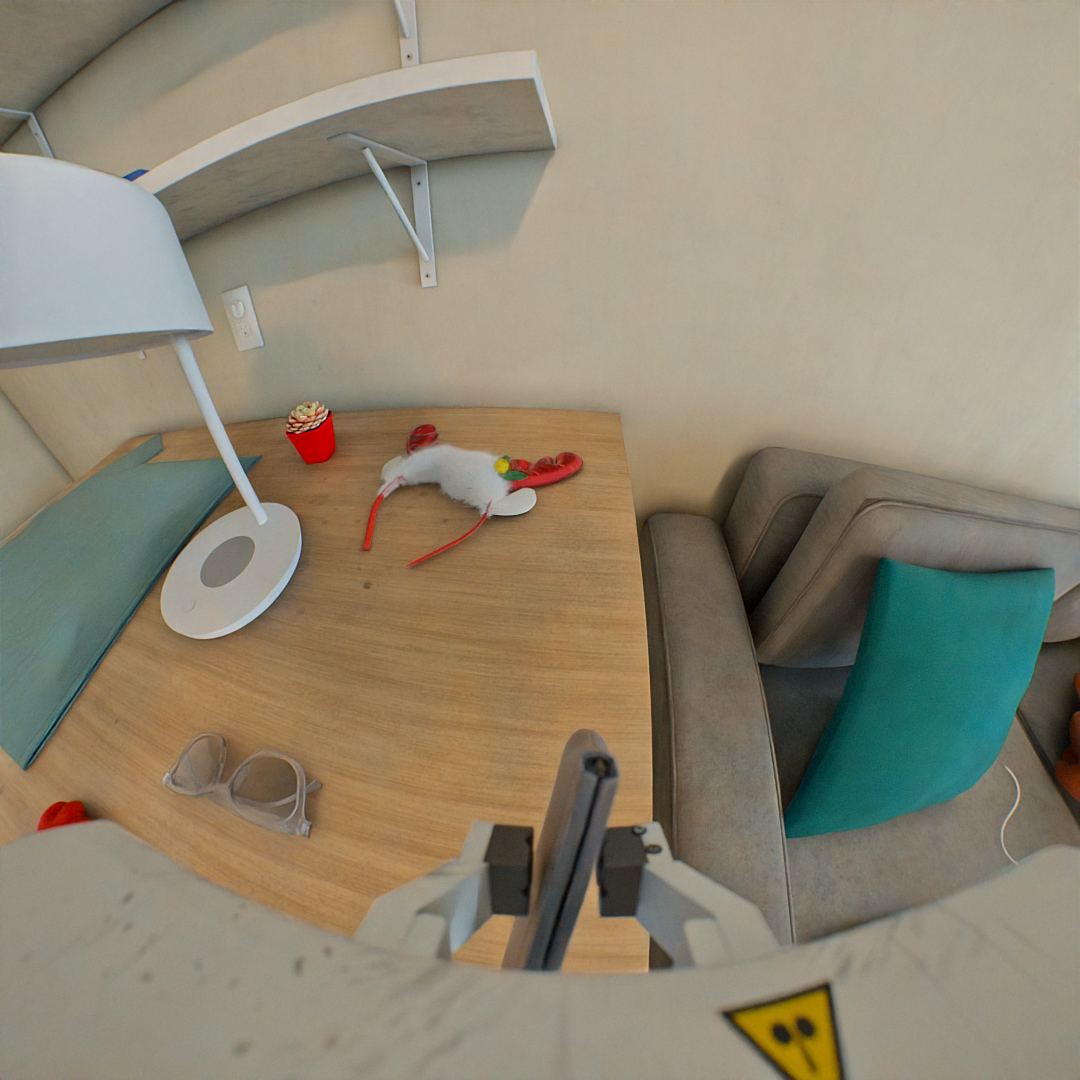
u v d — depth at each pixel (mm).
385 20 188
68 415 604
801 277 363
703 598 493
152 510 394
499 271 426
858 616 395
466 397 569
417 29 198
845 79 180
